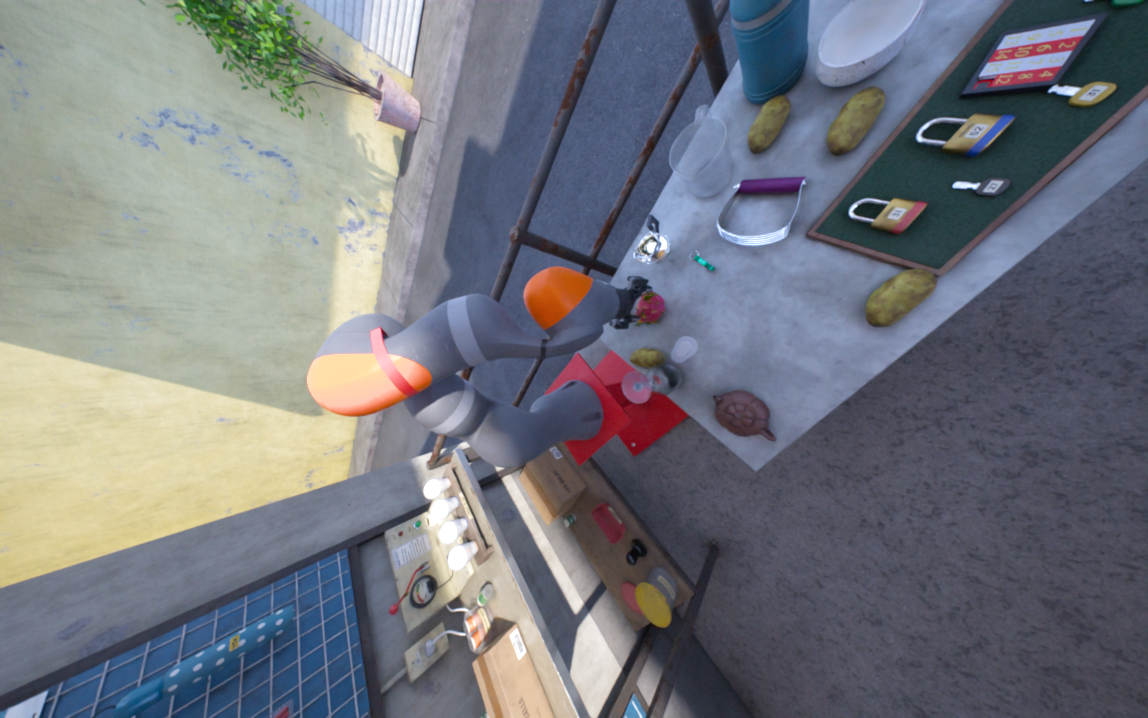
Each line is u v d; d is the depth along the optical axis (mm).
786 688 980
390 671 762
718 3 741
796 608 960
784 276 557
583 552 1287
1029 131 367
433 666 803
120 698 560
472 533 781
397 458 4303
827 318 514
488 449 672
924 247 428
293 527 918
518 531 1235
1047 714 645
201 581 747
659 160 1296
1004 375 680
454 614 915
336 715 649
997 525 688
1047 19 358
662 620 872
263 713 612
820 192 519
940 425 747
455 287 2824
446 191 2959
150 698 532
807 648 940
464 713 758
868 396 838
